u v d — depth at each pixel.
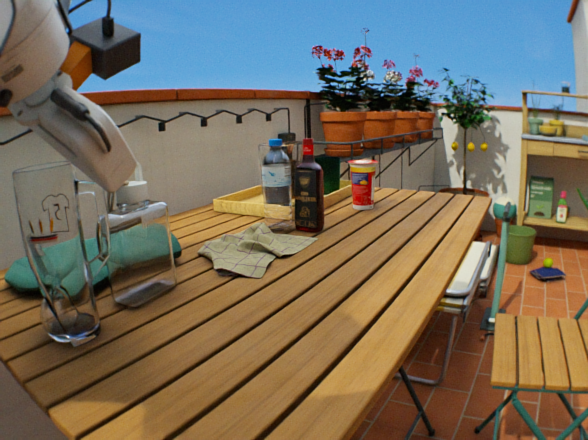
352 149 1.437
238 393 0.337
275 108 1.393
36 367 0.346
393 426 1.216
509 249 2.526
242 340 0.427
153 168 0.993
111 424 0.282
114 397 0.318
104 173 0.300
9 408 0.649
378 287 0.550
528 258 2.491
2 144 0.614
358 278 0.583
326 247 0.726
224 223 0.901
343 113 1.511
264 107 1.356
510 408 1.201
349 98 1.560
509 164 3.084
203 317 0.479
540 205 2.776
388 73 1.791
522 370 0.734
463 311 1.350
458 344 1.674
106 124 0.283
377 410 1.307
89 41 0.312
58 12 0.257
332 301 0.515
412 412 1.275
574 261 2.452
